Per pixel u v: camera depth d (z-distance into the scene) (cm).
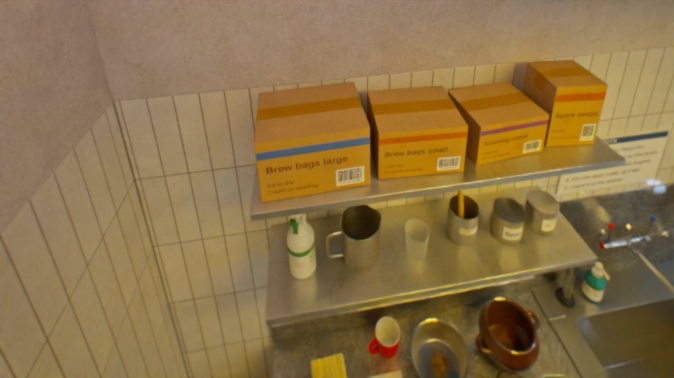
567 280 136.9
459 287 96.4
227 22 90.9
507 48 106.7
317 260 102.7
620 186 134.6
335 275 98.7
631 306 137.8
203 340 126.2
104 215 85.7
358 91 103.4
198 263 114.6
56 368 67.1
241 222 112.0
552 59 110.6
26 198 62.8
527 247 105.2
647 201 138.9
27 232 62.5
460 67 106.4
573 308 137.5
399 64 102.7
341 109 85.7
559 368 120.7
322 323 129.7
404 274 98.6
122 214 93.7
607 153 92.8
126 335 91.7
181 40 90.5
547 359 123.0
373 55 100.4
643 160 130.5
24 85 64.0
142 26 87.9
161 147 99.3
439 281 96.6
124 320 91.3
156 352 107.5
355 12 95.5
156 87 93.5
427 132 82.9
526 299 140.9
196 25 89.9
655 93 122.1
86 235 78.5
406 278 97.6
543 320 134.0
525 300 140.6
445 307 137.8
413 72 104.3
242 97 98.3
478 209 106.4
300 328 128.7
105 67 89.7
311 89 94.4
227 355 130.5
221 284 119.0
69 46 77.0
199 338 125.5
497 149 89.6
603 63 114.3
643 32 112.8
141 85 92.7
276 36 94.1
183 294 117.8
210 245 113.0
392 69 102.8
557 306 138.3
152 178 102.0
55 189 70.0
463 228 103.7
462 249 105.0
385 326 129.5
